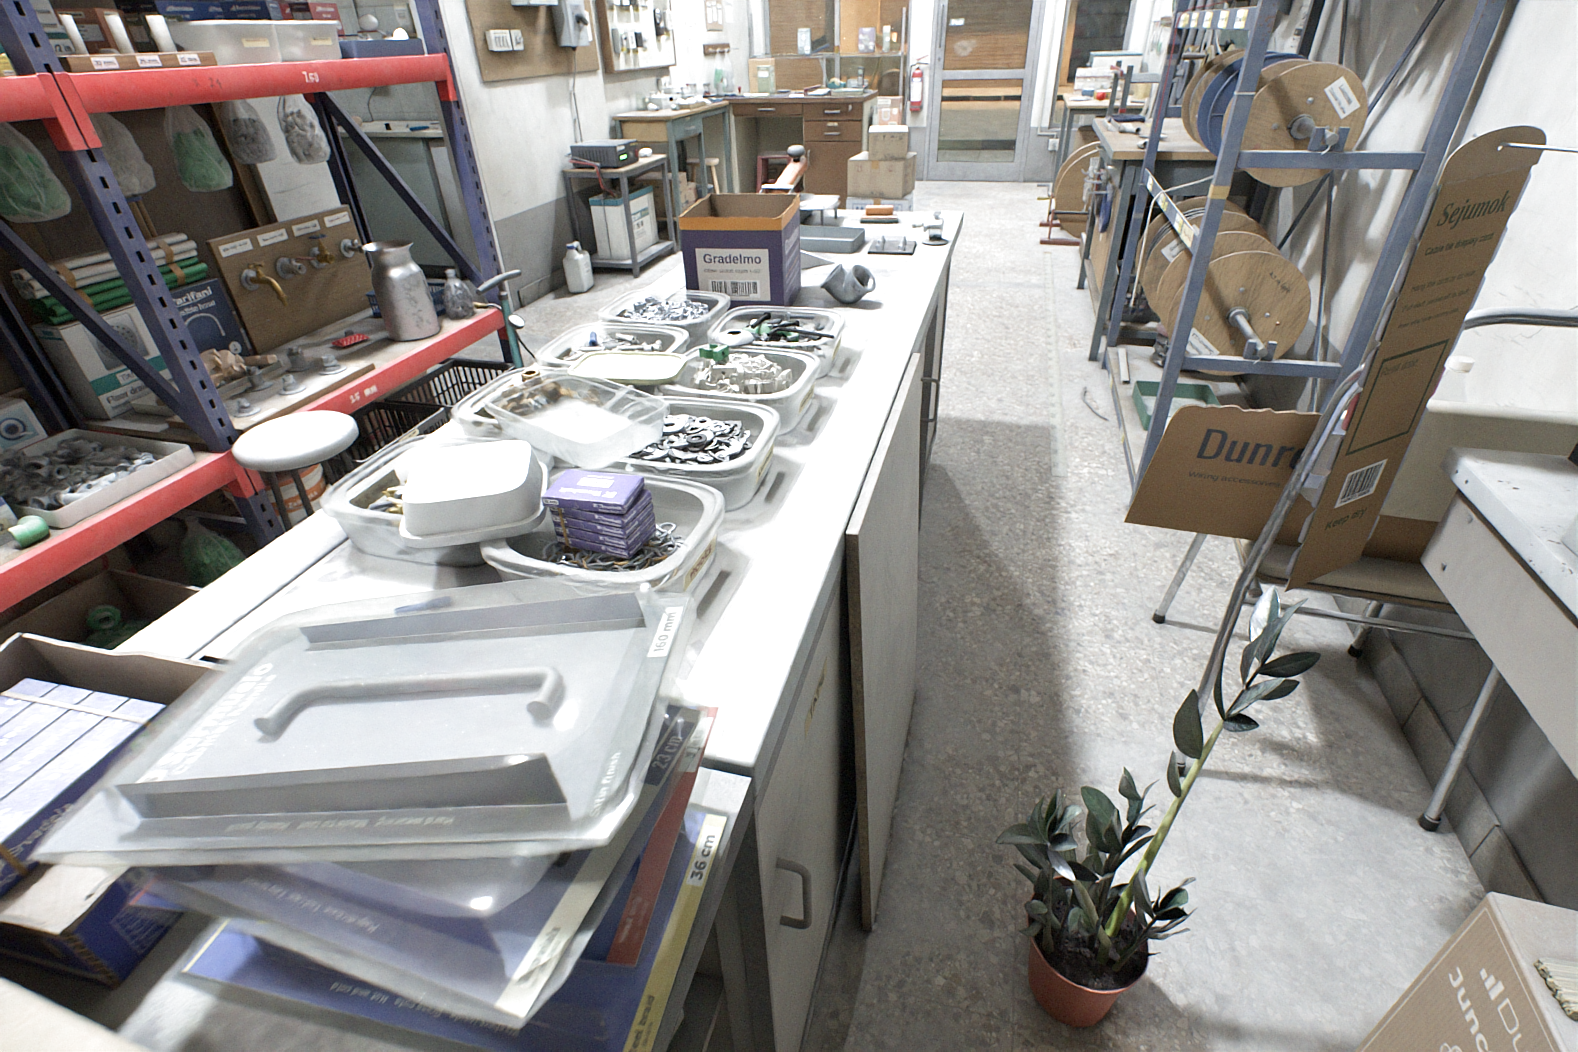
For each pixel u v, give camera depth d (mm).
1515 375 1371
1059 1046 1100
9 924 418
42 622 1791
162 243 2141
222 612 727
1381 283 1800
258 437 1856
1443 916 1242
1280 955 1198
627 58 4881
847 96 5436
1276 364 1961
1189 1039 1103
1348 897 1273
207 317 2271
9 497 1671
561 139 4382
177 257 2187
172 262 2187
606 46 4664
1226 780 1475
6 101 1383
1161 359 2980
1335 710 1616
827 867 1067
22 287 1885
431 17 2339
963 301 4089
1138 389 2665
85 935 422
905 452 1171
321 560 803
